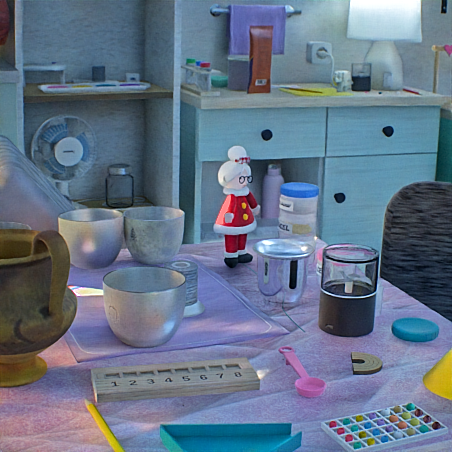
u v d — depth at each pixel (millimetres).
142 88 2401
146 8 2607
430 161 2756
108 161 2708
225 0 2724
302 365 867
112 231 1106
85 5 2557
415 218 1291
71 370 839
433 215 1286
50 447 695
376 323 980
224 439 714
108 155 2703
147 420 748
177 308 877
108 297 871
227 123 2488
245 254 1173
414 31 2679
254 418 757
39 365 823
